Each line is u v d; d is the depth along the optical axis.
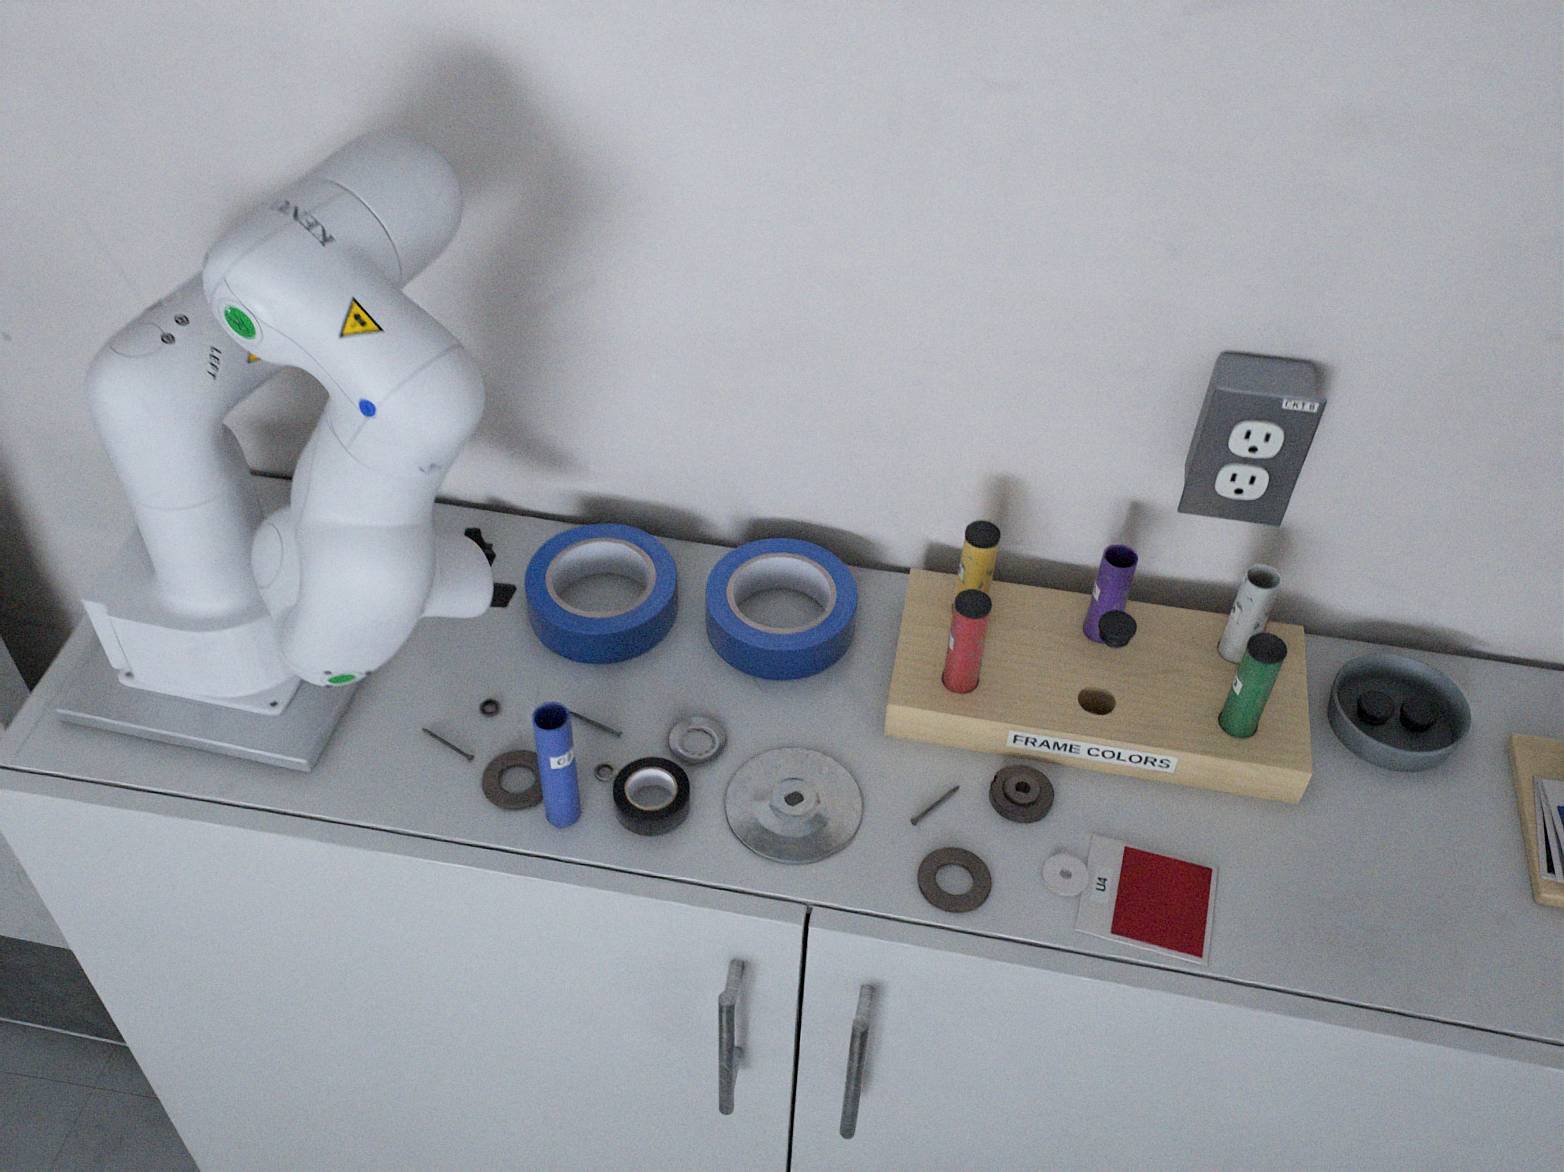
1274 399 1.037
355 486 0.905
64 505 1.436
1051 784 1.124
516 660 1.206
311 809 1.110
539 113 1.042
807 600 1.253
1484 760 1.157
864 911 1.062
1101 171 0.994
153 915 1.219
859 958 1.069
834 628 1.183
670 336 1.156
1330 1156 1.136
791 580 1.252
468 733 1.157
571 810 1.090
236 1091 1.442
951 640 1.113
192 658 1.124
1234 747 1.113
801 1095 1.236
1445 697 1.180
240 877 1.150
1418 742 1.163
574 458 1.267
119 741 1.148
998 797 1.115
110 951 1.278
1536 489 1.111
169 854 1.144
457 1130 1.415
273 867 1.130
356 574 0.929
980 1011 1.088
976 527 1.137
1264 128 0.955
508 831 1.099
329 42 1.035
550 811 1.090
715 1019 1.172
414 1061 1.326
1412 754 1.128
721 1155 1.347
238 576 1.105
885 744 1.156
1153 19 0.919
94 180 1.157
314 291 0.835
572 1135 1.376
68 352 1.291
